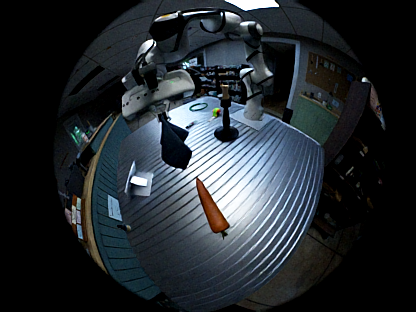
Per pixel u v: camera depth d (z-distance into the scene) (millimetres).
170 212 302
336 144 321
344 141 227
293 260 328
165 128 193
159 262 140
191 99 2684
